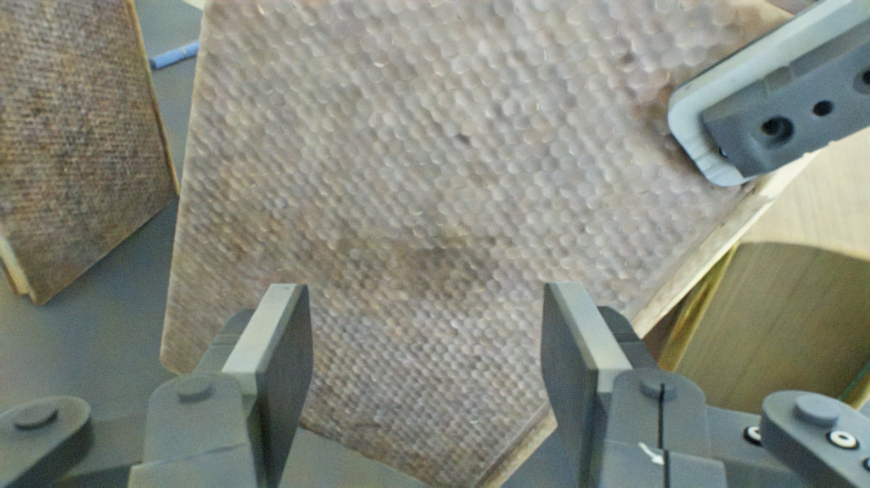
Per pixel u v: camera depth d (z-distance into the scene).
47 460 0.078
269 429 0.100
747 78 0.114
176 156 0.505
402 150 0.150
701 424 0.082
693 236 0.146
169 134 0.527
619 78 0.127
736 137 0.114
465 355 0.188
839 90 0.104
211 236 0.184
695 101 0.119
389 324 0.188
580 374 0.102
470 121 0.141
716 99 0.117
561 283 0.128
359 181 0.159
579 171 0.142
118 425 0.091
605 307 0.127
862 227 0.212
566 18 0.123
